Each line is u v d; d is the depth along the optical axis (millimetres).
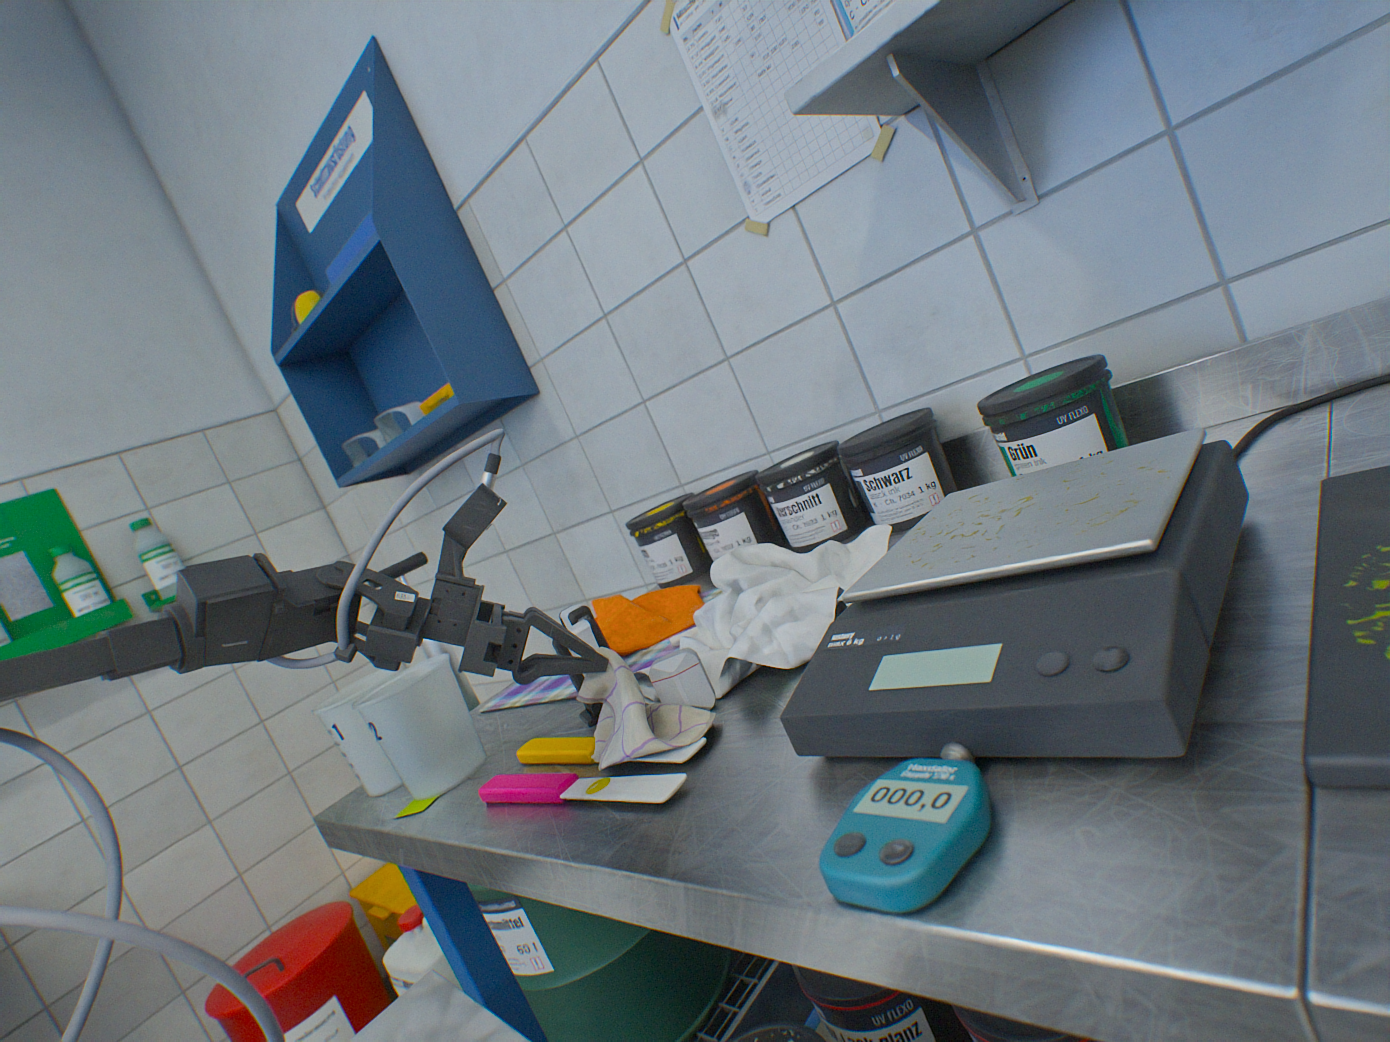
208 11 1665
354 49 1411
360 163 1515
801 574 740
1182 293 764
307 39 1486
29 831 1659
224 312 2171
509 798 625
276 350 1700
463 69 1259
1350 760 278
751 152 992
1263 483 582
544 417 1458
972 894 314
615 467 1385
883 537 728
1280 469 593
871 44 631
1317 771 285
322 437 1727
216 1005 1585
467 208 1377
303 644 548
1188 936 255
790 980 1348
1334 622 357
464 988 890
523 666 598
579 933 1205
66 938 1661
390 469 1814
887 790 378
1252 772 311
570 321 1319
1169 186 739
